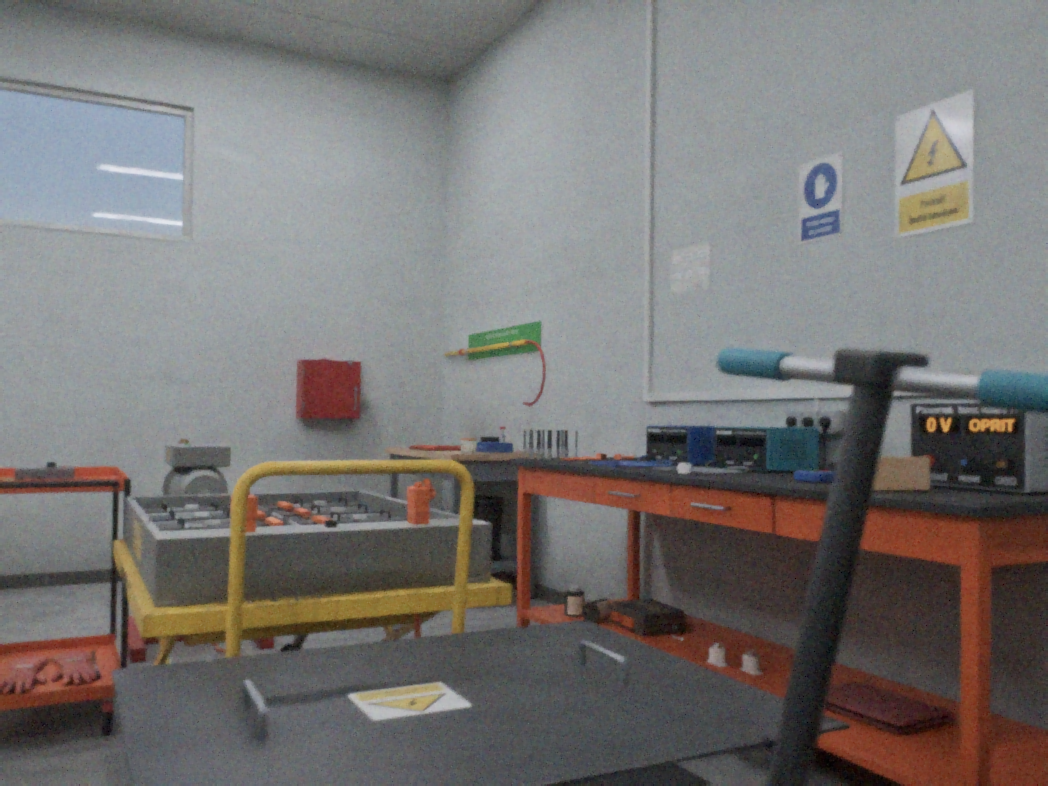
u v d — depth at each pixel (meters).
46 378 5.581
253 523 2.046
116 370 5.761
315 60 6.372
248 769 1.155
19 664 3.266
